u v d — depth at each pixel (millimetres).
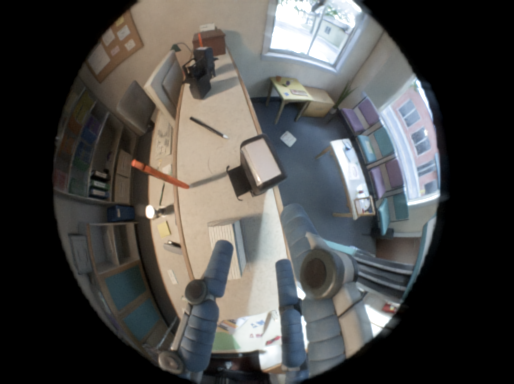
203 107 278
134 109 637
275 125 1560
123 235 934
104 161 822
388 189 935
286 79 1198
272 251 198
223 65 349
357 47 494
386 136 799
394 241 676
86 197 387
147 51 457
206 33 305
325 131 1615
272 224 211
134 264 767
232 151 246
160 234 468
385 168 973
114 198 834
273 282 180
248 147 127
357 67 824
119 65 358
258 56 932
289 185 1343
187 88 304
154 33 334
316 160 1454
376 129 953
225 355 562
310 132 1576
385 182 995
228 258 63
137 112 682
